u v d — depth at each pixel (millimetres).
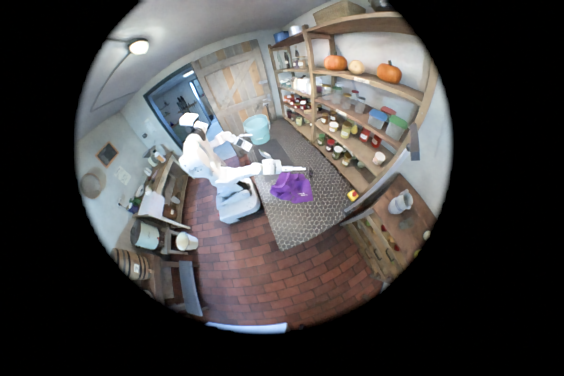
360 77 415
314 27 449
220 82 1385
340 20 268
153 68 741
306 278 574
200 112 3857
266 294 494
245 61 1281
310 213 650
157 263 435
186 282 473
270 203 794
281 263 790
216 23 579
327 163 915
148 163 1439
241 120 1858
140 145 1338
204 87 1339
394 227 255
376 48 332
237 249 1004
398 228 231
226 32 867
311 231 552
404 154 160
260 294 500
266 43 1241
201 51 1056
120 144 867
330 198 680
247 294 505
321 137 1165
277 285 576
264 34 1140
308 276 588
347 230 776
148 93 1060
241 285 608
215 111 1614
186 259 855
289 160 1067
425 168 226
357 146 722
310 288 460
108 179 512
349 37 467
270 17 716
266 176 997
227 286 590
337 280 429
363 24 219
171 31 372
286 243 536
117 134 822
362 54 470
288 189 821
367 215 490
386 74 285
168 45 530
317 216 617
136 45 216
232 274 731
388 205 372
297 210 696
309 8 509
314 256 757
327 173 843
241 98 1621
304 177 884
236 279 675
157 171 1279
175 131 3449
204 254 950
